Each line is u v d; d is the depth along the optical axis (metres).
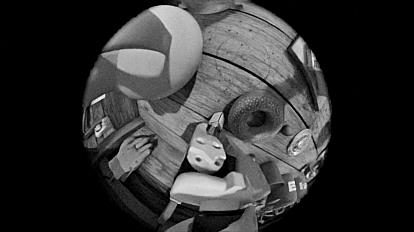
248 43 0.074
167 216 0.080
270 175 0.123
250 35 0.064
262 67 0.086
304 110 0.074
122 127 0.225
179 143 0.272
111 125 0.207
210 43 0.093
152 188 0.166
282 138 0.122
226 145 0.087
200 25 0.075
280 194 0.102
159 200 0.142
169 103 0.192
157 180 0.200
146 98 0.069
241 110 0.100
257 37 0.061
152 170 0.198
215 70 0.116
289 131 0.090
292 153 0.117
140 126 0.298
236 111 0.105
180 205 0.158
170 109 0.202
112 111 0.156
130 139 0.195
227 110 0.145
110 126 0.201
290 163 0.136
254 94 0.089
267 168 0.148
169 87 0.069
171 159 0.264
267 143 0.143
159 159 0.242
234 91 0.123
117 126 0.198
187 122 0.201
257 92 0.088
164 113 0.221
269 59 0.074
